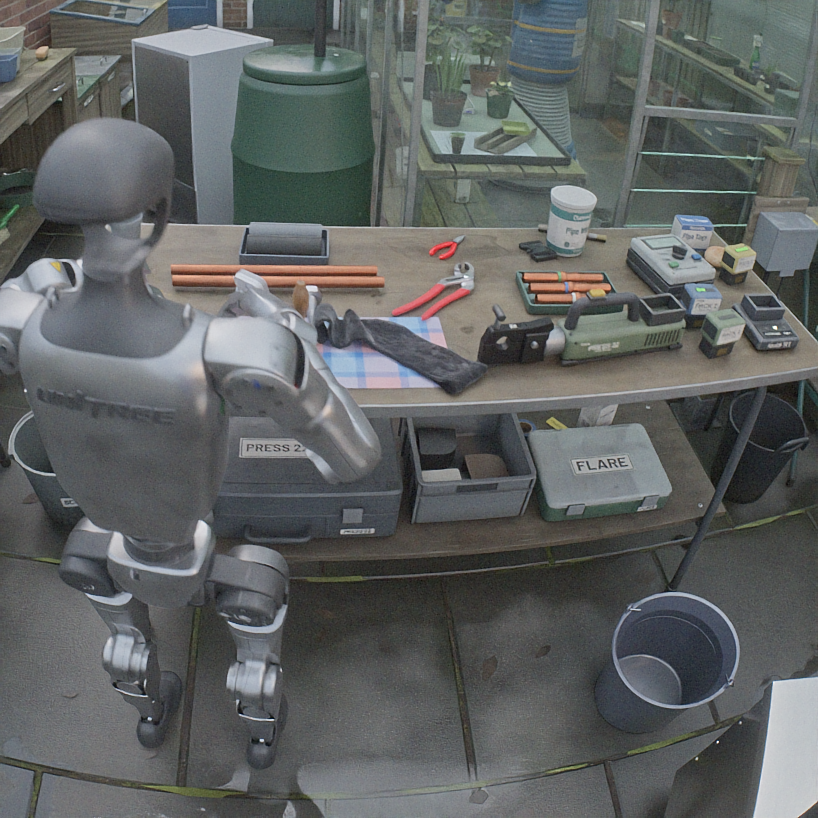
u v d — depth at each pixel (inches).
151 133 24.43
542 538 52.06
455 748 43.36
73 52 115.79
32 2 151.83
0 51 102.80
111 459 26.27
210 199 123.50
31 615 54.51
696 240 57.38
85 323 24.54
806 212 69.47
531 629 54.38
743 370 41.66
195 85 113.22
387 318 49.00
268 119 71.77
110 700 47.15
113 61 150.09
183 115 117.15
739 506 64.79
